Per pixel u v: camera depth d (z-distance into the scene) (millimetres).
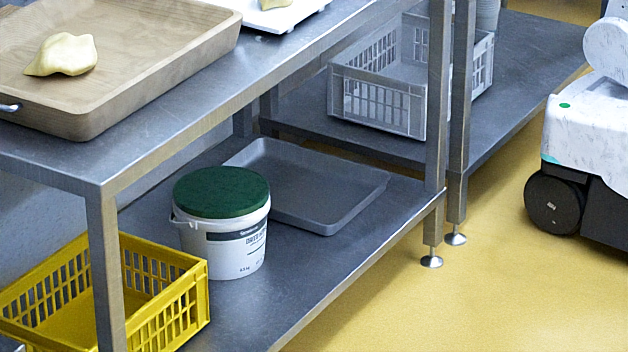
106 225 2791
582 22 5454
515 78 4575
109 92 2859
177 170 4218
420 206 3949
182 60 3021
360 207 3902
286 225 3874
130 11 3298
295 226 3860
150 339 3321
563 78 4573
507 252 4173
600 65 4111
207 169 3731
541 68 4632
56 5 3254
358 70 4241
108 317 2883
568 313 3927
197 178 3694
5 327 3247
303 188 4028
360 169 4043
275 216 3874
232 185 3665
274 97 4348
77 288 3545
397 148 4212
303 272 3690
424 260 4120
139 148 2833
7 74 3048
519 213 4346
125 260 3740
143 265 3720
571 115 4035
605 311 3933
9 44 3152
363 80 4256
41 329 3469
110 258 2828
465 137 4057
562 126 4049
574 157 4064
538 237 4237
